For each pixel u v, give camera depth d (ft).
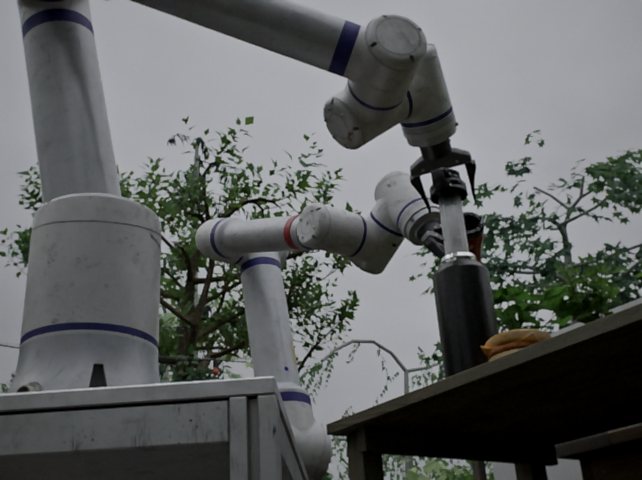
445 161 4.959
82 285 2.978
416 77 4.593
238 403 2.261
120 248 3.091
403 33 4.066
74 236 3.063
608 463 5.485
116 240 3.095
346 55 4.114
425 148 4.899
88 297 2.961
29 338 2.958
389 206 5.885
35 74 4.210
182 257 22.732
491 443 5.039
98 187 3.948
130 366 2.922
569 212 60.186
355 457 4.611
